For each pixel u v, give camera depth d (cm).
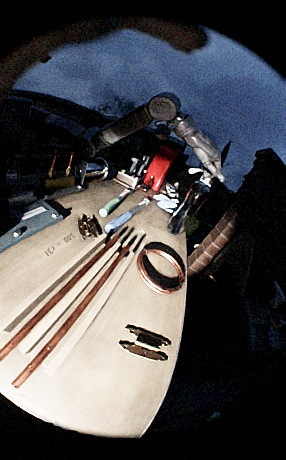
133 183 66.8
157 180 84.0
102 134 31.6
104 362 8.7
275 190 36.9
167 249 33.7
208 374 45.4
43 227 20.6
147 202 53.9
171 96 16.3
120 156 446.7
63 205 29.6
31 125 31.0
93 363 8.2
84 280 14.4
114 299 16.8
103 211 32.0
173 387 37.4
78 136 36.1
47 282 11.8
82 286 13.6
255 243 47.3
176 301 20.5
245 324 19.9
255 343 12.3
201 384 36.2
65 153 335.7
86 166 39.4
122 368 8.6
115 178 67.1
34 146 223.2
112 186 56.6
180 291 22.9
